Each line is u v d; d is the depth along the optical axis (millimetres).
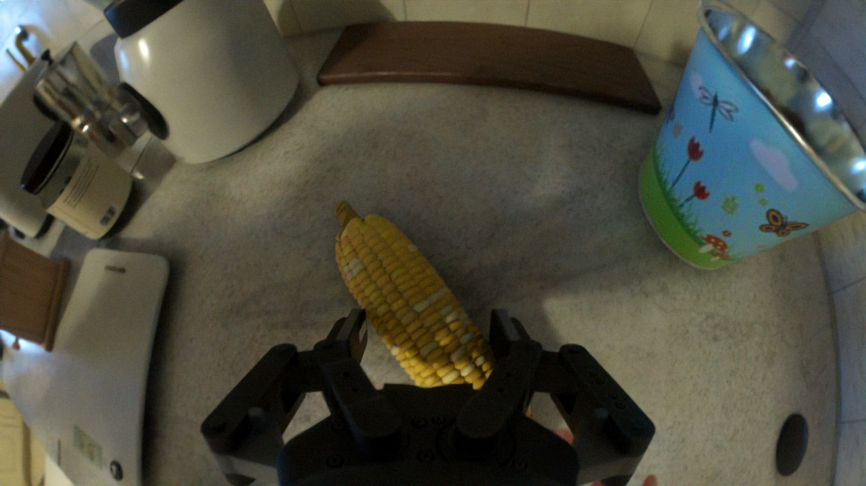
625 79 261
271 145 268
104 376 169
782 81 119
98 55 330
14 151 184
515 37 293
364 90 288
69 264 240
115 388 165
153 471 153
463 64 274
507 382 93
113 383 167
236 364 190
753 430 132
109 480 131
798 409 125
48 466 244
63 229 268
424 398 95
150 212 254
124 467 138
